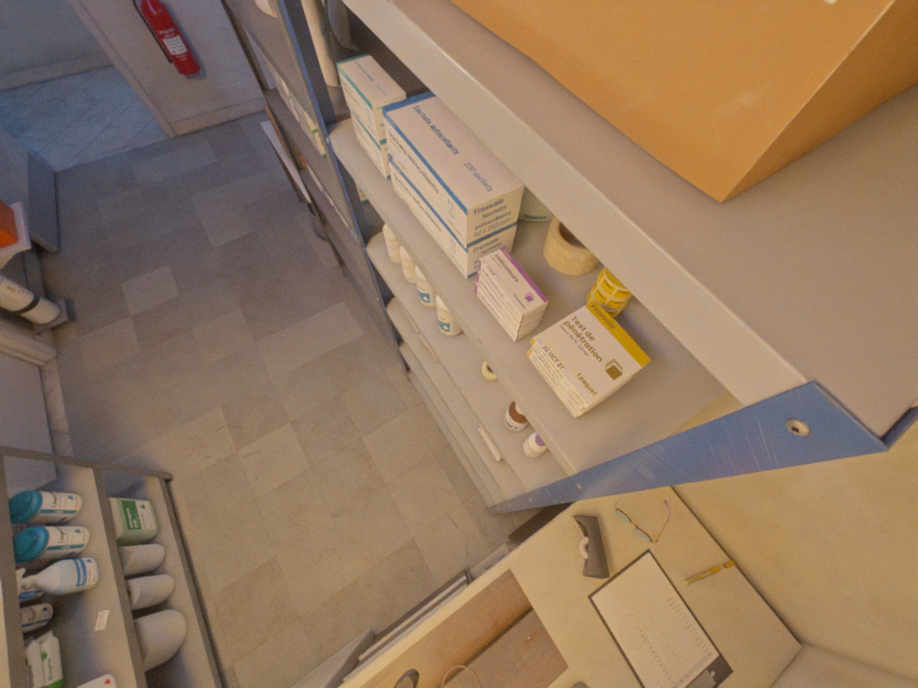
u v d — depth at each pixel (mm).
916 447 527
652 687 885
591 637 927
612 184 224
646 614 950
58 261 2440
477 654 901
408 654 896
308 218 2703
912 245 212
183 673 1465
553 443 514
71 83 3305
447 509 1865
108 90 3282
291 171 2063
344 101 839
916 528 581
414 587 1710
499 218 540
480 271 563
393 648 902
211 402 2059
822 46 150
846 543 701
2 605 971
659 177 229
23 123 3038
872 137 257
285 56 911
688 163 219
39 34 3099
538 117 251
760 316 185
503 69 276
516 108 255
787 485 753
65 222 2590
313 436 1999
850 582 737
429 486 1910
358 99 638
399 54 347
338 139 778
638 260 220
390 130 589
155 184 2791
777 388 183
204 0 2544
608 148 239
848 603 767
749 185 221
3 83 3188
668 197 221
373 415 2065
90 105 3178
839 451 170
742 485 864
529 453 822
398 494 1886
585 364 495
